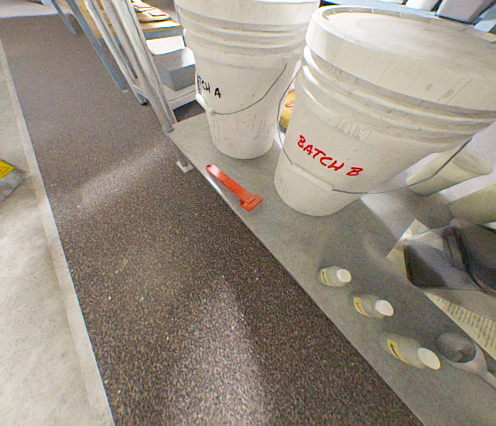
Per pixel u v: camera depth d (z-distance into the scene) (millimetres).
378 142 201
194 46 311
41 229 595
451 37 221
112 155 813
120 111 1011
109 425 373
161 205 685
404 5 1273
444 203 525
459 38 221
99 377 412
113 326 467
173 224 644
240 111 397
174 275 549
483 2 967
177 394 407
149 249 587
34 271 523
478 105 146
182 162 768
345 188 312
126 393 402
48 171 733
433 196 538
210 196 728
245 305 518
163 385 413
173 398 403
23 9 1928
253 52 291
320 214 446
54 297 492
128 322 474
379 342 320
